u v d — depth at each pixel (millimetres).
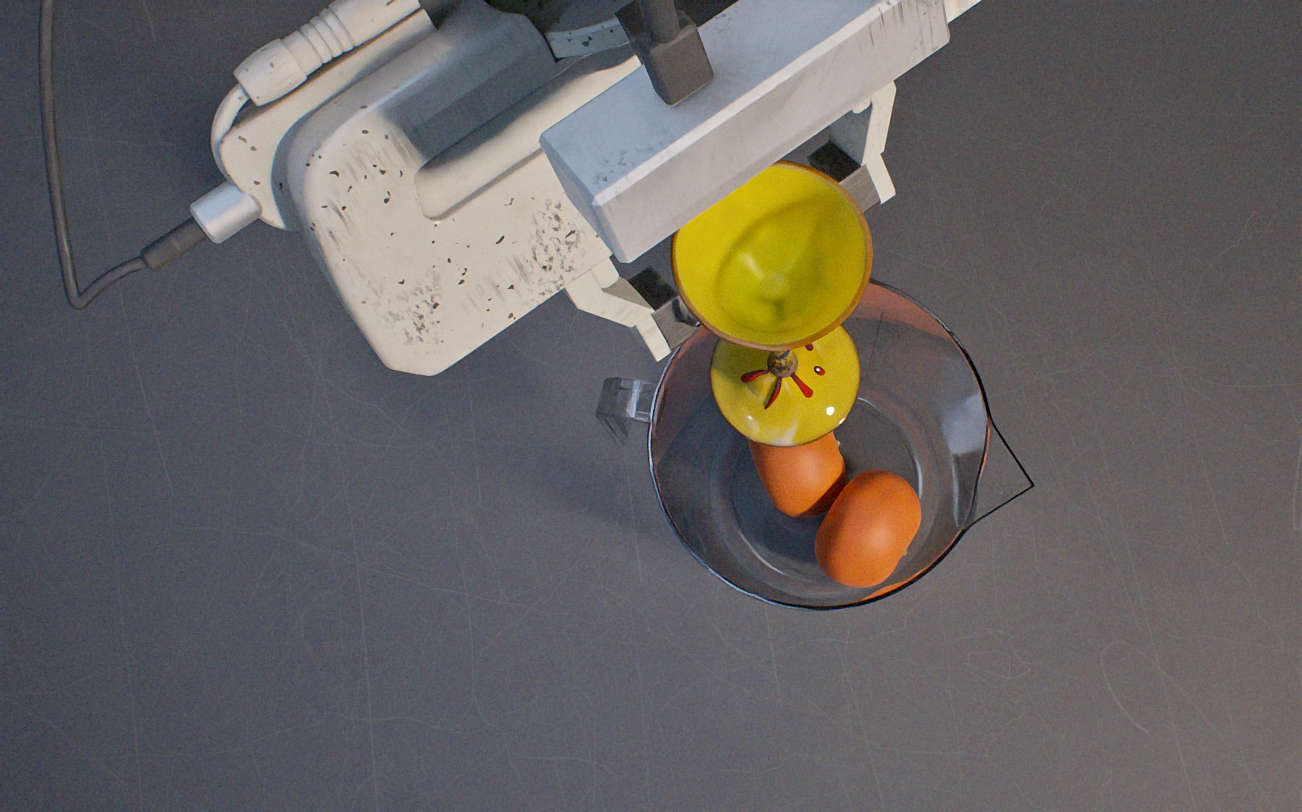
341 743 821
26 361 865
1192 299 857
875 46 396
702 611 830
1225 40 885
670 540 838
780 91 387
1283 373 848
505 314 459
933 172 874
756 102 385
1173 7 890
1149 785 808
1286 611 824
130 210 880
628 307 488
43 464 853
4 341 867
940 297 860
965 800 809
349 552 840
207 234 422
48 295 871
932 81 884
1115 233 865
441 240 439
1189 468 839
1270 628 822
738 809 810
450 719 822
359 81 422
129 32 901
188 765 821
